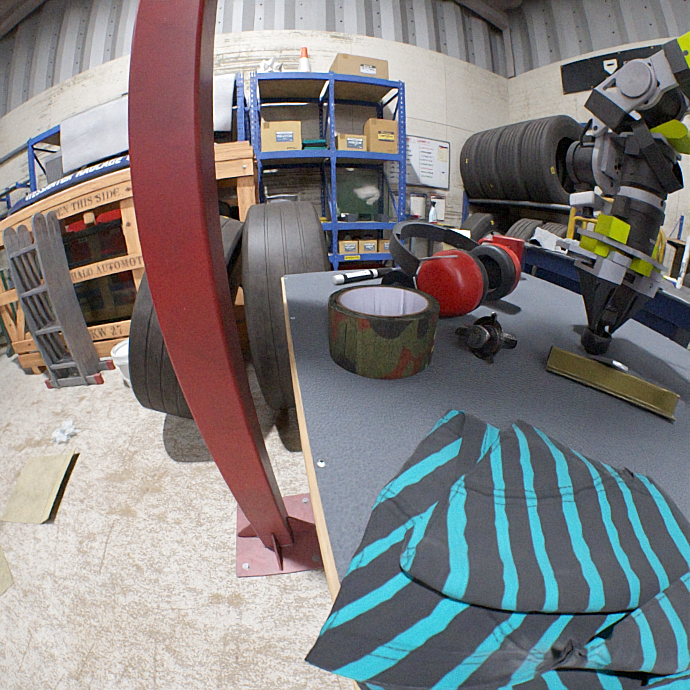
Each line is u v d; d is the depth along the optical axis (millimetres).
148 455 1023
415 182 2758
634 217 146
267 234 843
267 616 505
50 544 494
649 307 324
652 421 128
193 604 499
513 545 83
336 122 2299
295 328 311
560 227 1791
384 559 91
